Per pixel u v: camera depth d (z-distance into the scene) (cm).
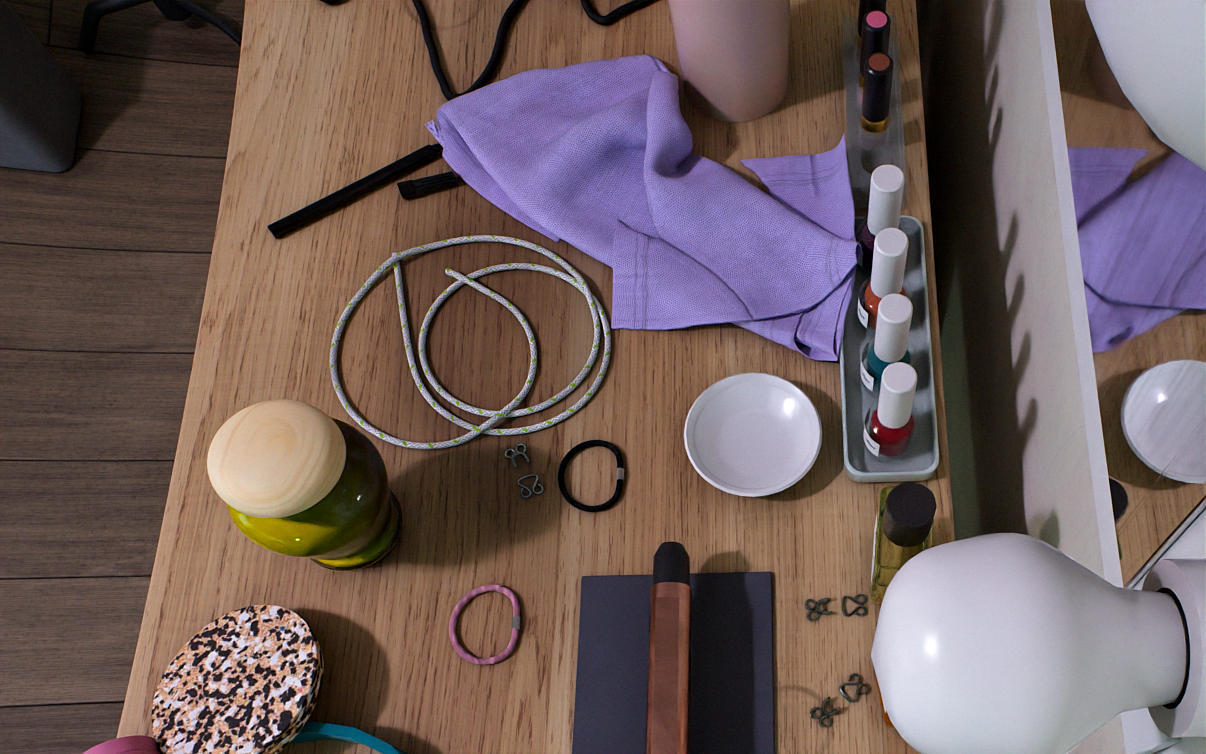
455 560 62.8
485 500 64.2
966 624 21.1
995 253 79.2
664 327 68.1
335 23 76.5
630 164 71.8
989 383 82.4
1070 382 58.3
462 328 68.3
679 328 67.9
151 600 61.7
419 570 62.5
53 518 145.4
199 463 64.7
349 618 61.5
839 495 64.6
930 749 22.5
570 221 69.9
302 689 56.6
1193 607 22.1
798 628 61.6
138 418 150.8
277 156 72.6
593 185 71.2
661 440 65.7
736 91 71.6
